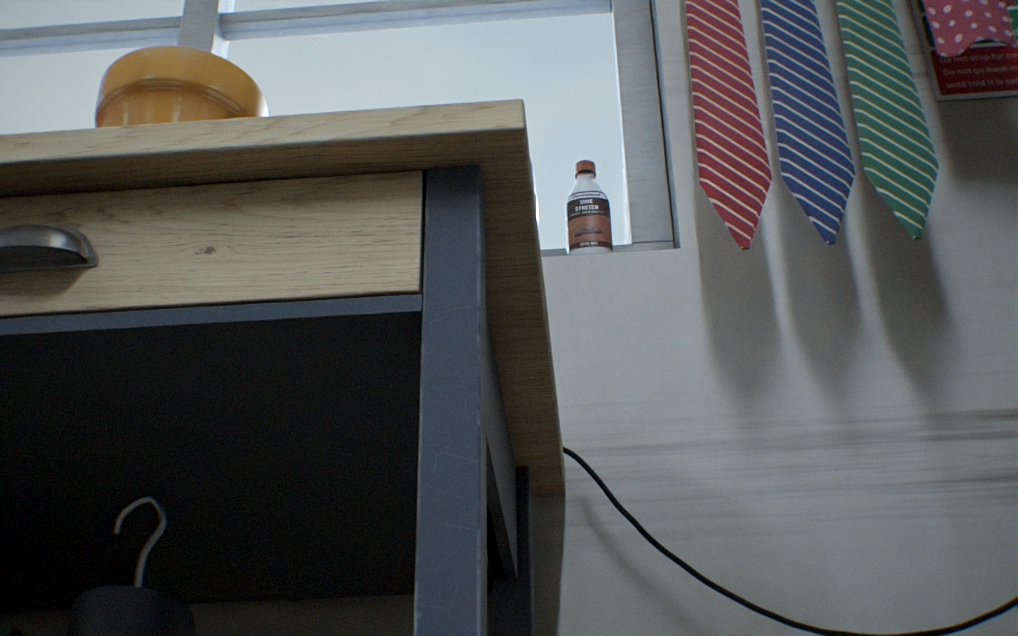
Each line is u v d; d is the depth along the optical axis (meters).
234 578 1.292
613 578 1.379
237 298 0.915
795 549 1.379
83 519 1.174
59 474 1.099
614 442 1.466
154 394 0.988
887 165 1.449
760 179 1.455
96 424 1.027
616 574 1.381
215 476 1.104
